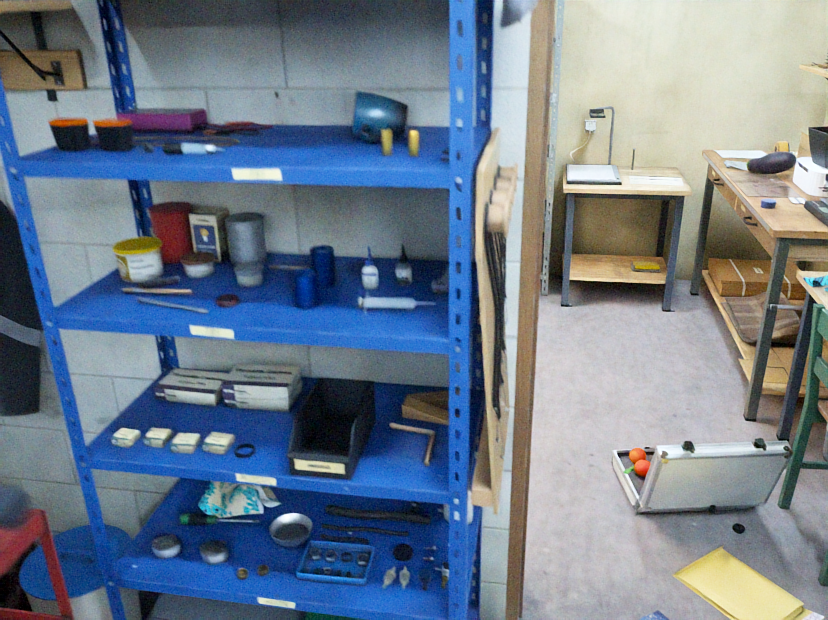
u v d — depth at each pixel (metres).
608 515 2.743
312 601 1.724
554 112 4.631
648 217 4.789
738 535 2.629
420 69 1.631
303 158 1.373
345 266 1.767
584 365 3.830
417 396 1.868
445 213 1.751
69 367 2.140
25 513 0.407
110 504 2.328
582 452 3.117
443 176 1.263
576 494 2.860
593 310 4.477
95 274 1.997
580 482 2.929
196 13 1.671
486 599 2.202
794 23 4.206
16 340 2.019
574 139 4.679
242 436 1.735
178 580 1.795
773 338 3.593
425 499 1.542
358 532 1.941
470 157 1.239
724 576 2.419
